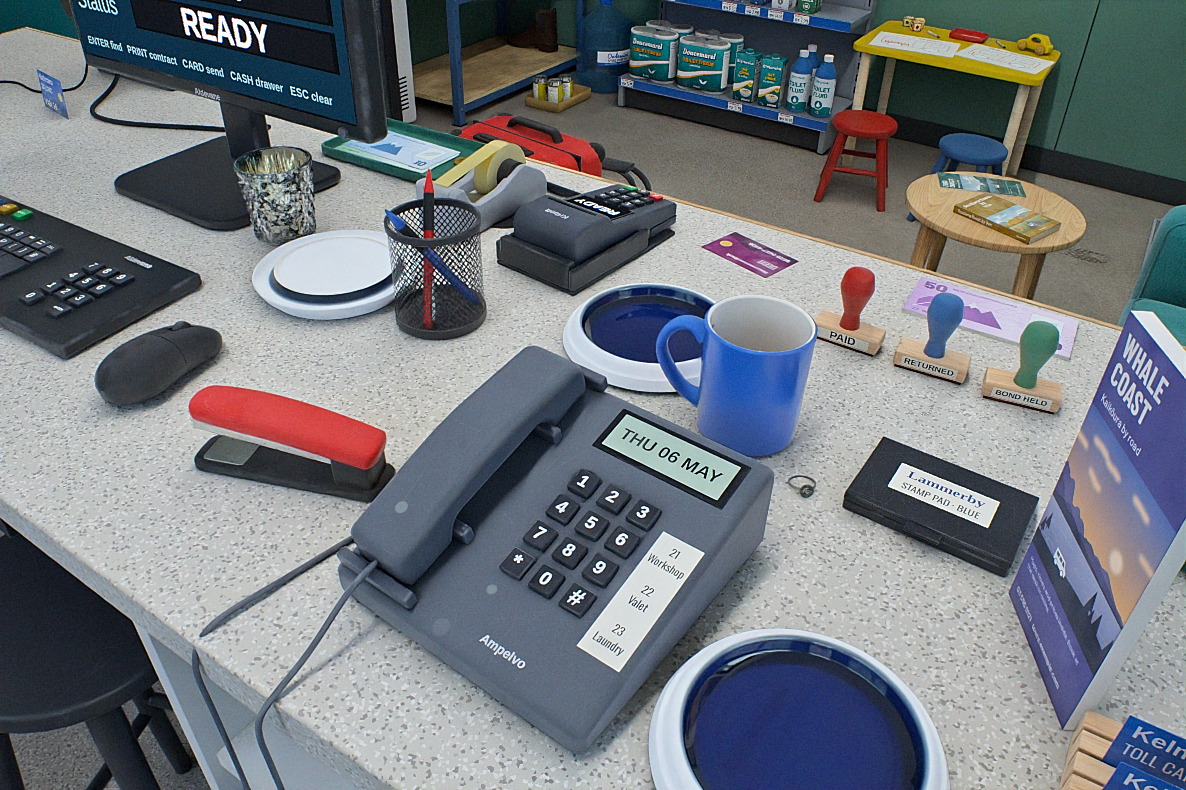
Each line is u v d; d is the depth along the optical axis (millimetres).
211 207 959
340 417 614
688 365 721
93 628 868
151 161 1097
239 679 503
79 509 605
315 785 730
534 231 859
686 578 501
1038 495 634
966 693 500
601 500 540
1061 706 482
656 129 3763
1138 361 426
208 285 852
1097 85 3228
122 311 783
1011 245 1962
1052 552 504
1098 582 453
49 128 1191
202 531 592
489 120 2322
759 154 3562
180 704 694
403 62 3585
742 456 555
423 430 682
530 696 467
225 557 573
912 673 511
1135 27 3068
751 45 3842
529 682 472
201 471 639
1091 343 797
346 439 600
